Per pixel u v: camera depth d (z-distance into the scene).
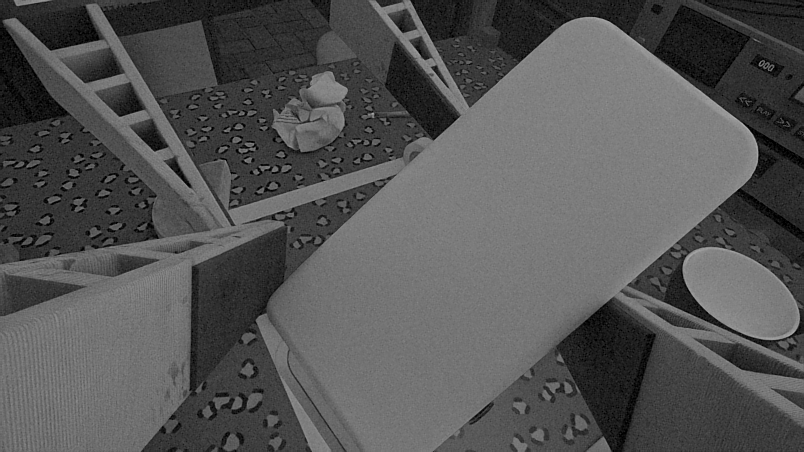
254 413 0.353
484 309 0.073
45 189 0.485
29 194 0.478
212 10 0.169
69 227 0.454
